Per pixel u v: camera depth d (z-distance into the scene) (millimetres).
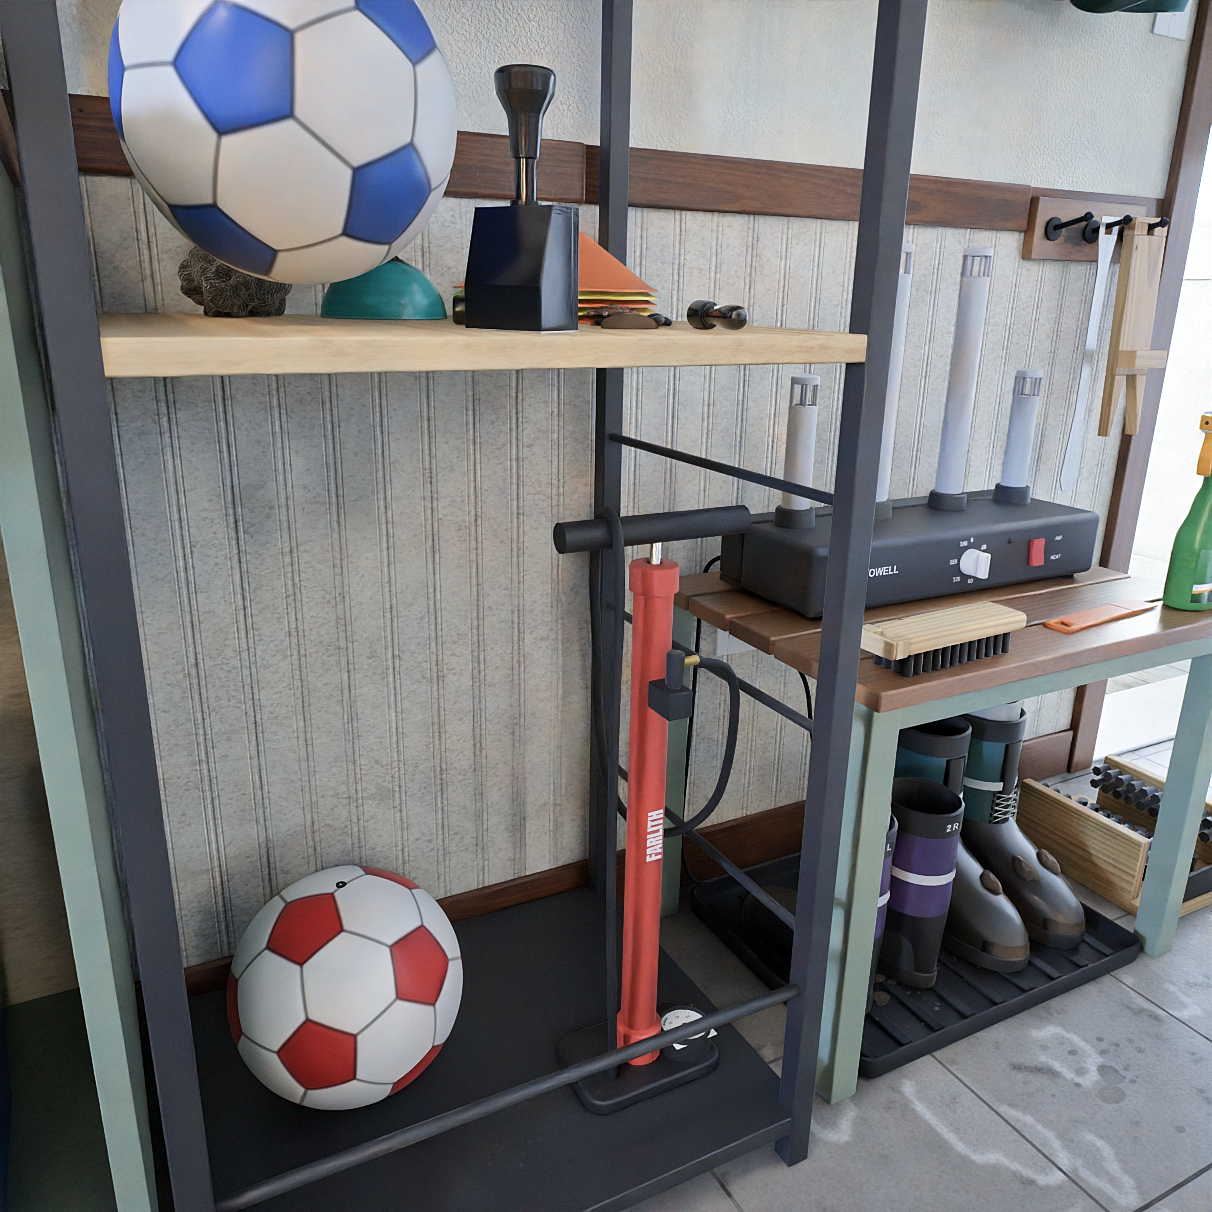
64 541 813
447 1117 749
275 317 831
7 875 955
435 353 573
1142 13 1358
